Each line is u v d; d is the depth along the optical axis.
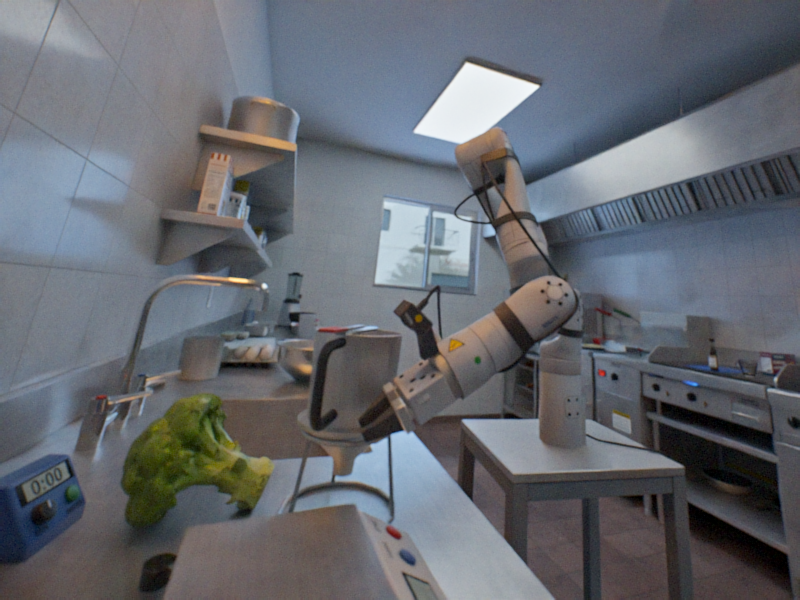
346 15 2.150
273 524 0.374
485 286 4.333
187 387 1.079
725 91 2.585
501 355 0.482
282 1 2.082
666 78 2.494
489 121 3.205
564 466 0.685
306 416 0.525
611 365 2.703
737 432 2.131
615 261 3.811
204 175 1.362
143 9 0.805
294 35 2.351
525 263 0.567
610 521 2.236
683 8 1.926
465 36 2.246
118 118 0.780
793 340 2.378
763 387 1.815
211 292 1.939
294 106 3.252
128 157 0.850
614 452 0.774
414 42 2.332
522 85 2.653
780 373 1.879
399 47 2.389
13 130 0.518
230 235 1.221
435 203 4.329
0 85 0.485
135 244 0.964
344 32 2.290
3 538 0.383
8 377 0.591
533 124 3.248
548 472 0.657
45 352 0.673
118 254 0.882
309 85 2.905
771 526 1.879
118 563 0.393
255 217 2.369
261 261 2.500
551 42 2.241
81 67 0.637
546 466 0.679
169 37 0.954
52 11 0.552
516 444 0.777
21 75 0.516
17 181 0.541
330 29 2.274
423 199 4.269
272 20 2.235
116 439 0.695
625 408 2.540
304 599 0.286
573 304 0.513
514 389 3.922
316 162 3.905
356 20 2.183
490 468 0.730
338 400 0.496
